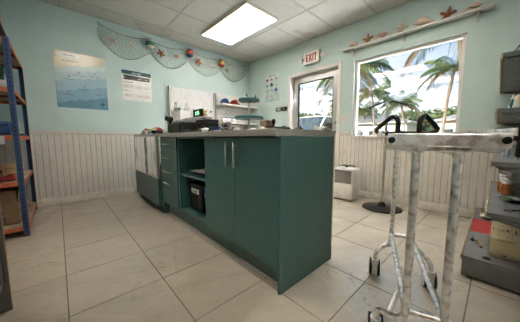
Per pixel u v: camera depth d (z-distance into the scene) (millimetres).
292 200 1278
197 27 3409
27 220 2020
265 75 4696
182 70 4019
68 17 2932
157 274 1460
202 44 4030
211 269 1514
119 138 3428
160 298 1241
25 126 2676
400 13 2834
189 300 1225
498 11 2220
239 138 1441
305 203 1370
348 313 1135
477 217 2109
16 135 1935
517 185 2086
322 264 1569
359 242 1903
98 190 3293
